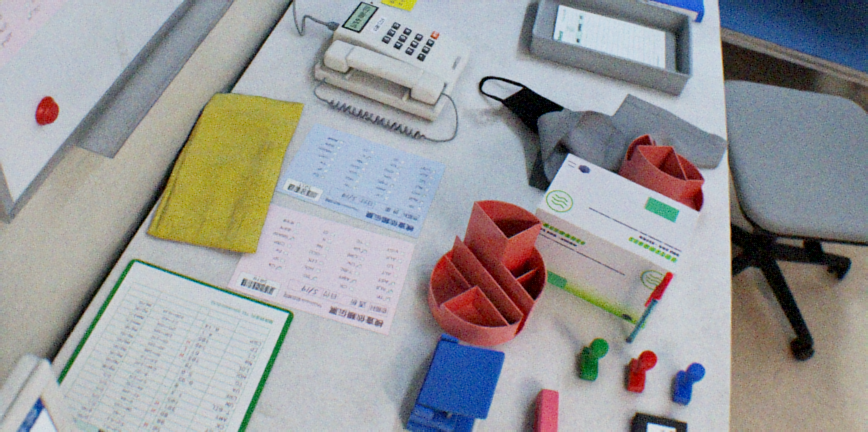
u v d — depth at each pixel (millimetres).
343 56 1268
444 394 839
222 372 883
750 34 2414
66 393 831
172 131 1118
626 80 1382
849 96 2605
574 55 1381
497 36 1444
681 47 1466
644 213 978
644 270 936
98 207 945
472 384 844
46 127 760
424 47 1324
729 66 2657
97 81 841
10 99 687
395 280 1016
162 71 920
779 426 1621
